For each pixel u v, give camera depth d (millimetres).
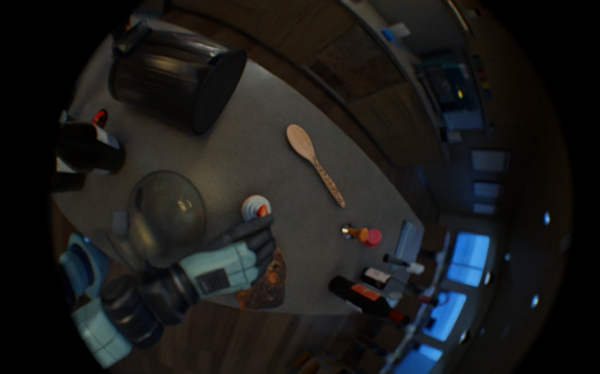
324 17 664
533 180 764
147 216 245
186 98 149
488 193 2094
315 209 490
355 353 2345
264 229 240
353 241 597
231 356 1185
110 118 142
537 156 547
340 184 536
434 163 1694
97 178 146
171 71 117
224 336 1162
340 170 531
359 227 608
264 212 334
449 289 3042
